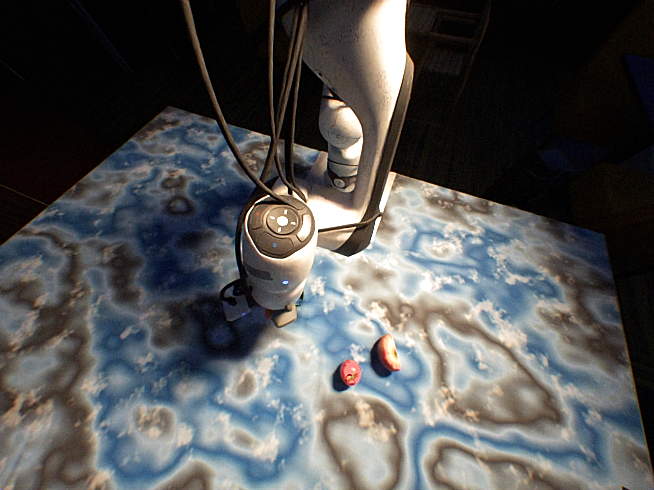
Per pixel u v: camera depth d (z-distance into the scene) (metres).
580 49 2.290
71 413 0.489
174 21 2.325
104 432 0.474
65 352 0.541
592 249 0.681
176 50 2.345
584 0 2.028
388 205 0.748
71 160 1.366
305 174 0.807
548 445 0.472
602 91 1.544
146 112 2.108
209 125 0.922
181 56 2.310
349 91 0.183
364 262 0.654
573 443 0.474
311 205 0.273
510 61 2.590
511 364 0.539
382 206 0.729
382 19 0.149
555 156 0.971
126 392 0.506
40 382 0.514
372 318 0.583
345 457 0.459
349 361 0.492
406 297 0.609
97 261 0.647
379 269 0.645
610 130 1.478
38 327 0.566
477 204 0.753
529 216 0.733
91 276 0.627
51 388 0.509
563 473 0.453
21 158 1.184
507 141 1.978
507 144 1.961
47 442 0.467
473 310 0.595
